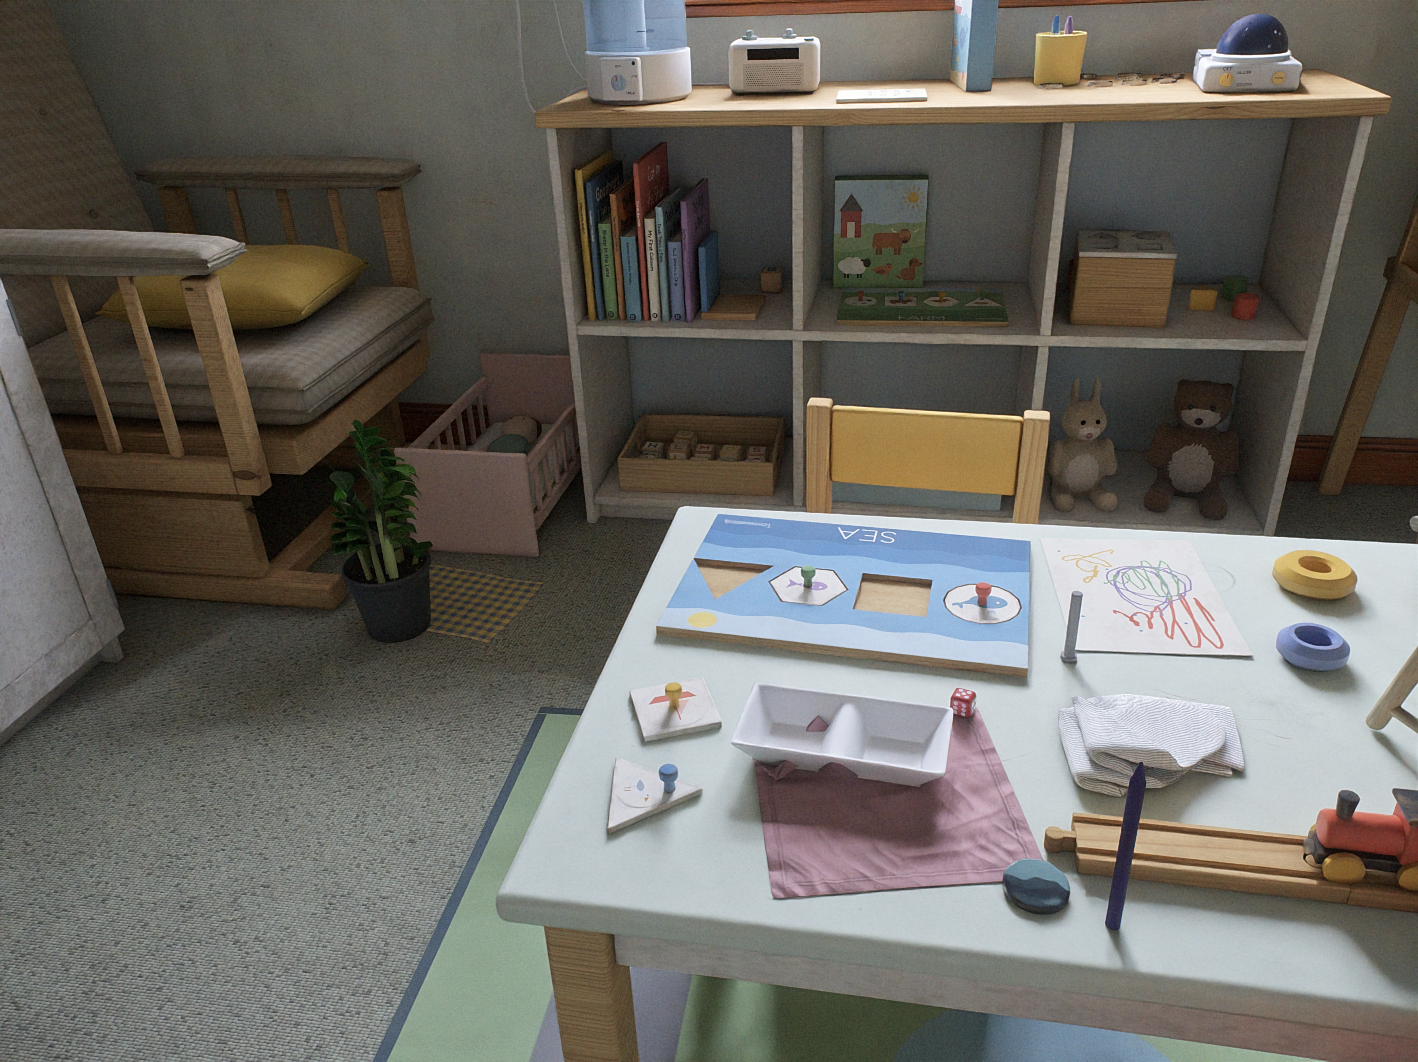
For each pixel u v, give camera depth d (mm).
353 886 1344
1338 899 628
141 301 1833
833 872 660
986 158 2014
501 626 1840
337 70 2186
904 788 722
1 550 1533
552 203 2232
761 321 1950
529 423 2248
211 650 1811
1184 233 2014
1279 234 1932
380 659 1769
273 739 1600
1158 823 672
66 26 2245
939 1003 668
